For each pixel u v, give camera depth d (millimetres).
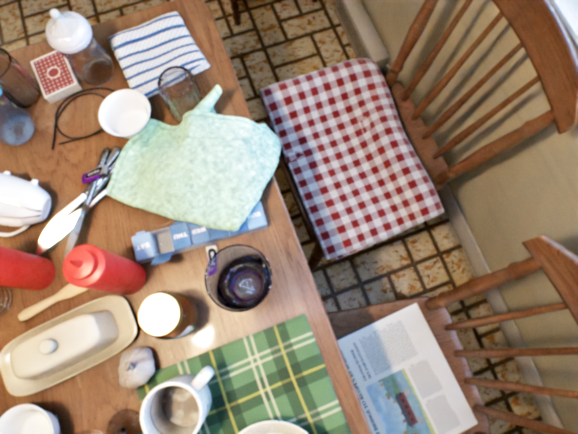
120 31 792
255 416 613
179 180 650
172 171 652
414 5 1228
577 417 1131
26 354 581
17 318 650
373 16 1517
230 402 618
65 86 737
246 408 616
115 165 696
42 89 735
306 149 1042
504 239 1196
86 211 687
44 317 651
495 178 1138
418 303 953
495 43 954
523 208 1064
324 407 615
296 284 667
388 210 999
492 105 1043
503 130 1036
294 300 660
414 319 942
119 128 721
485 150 847
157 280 667
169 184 652
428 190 962
